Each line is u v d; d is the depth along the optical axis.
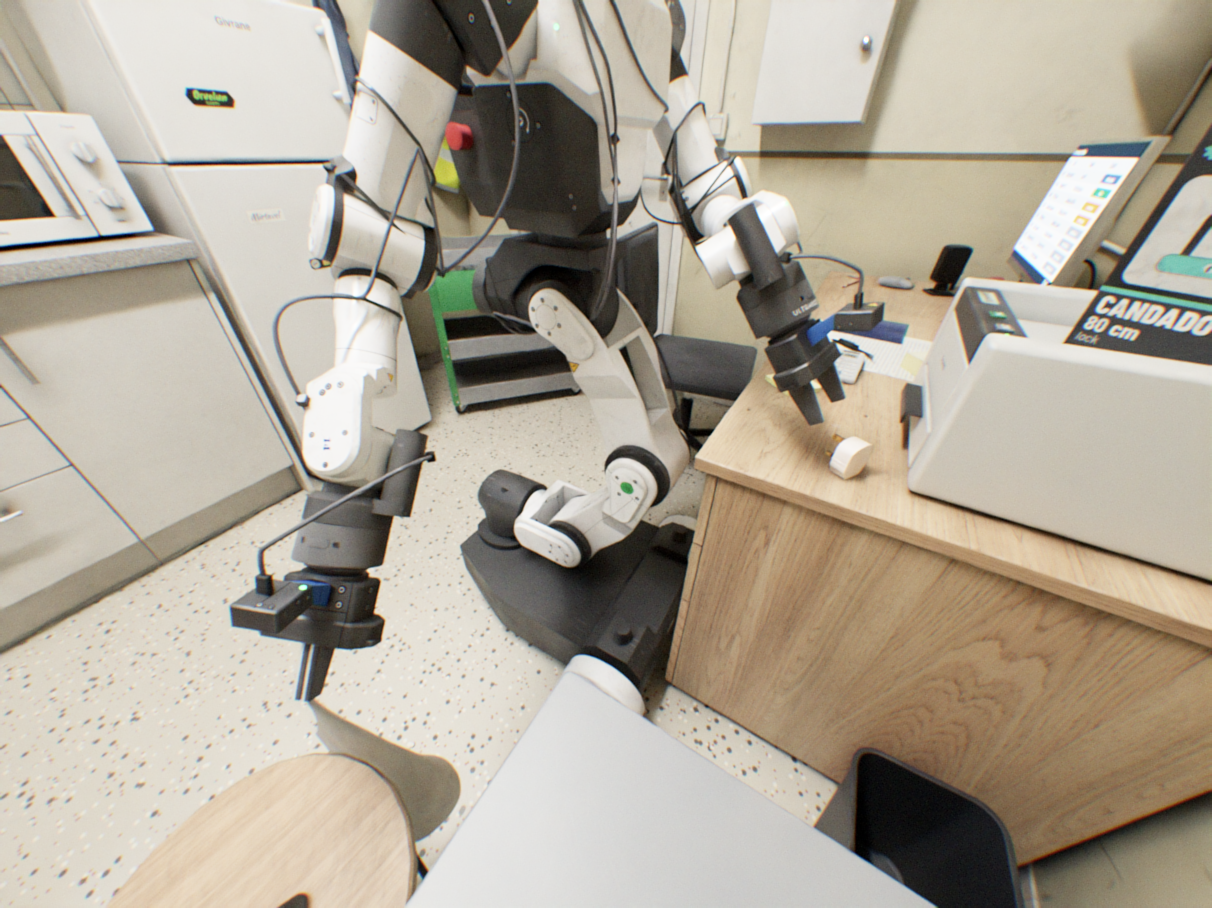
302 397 0.429
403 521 1.547
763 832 0.292
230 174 1.166
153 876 0.465
